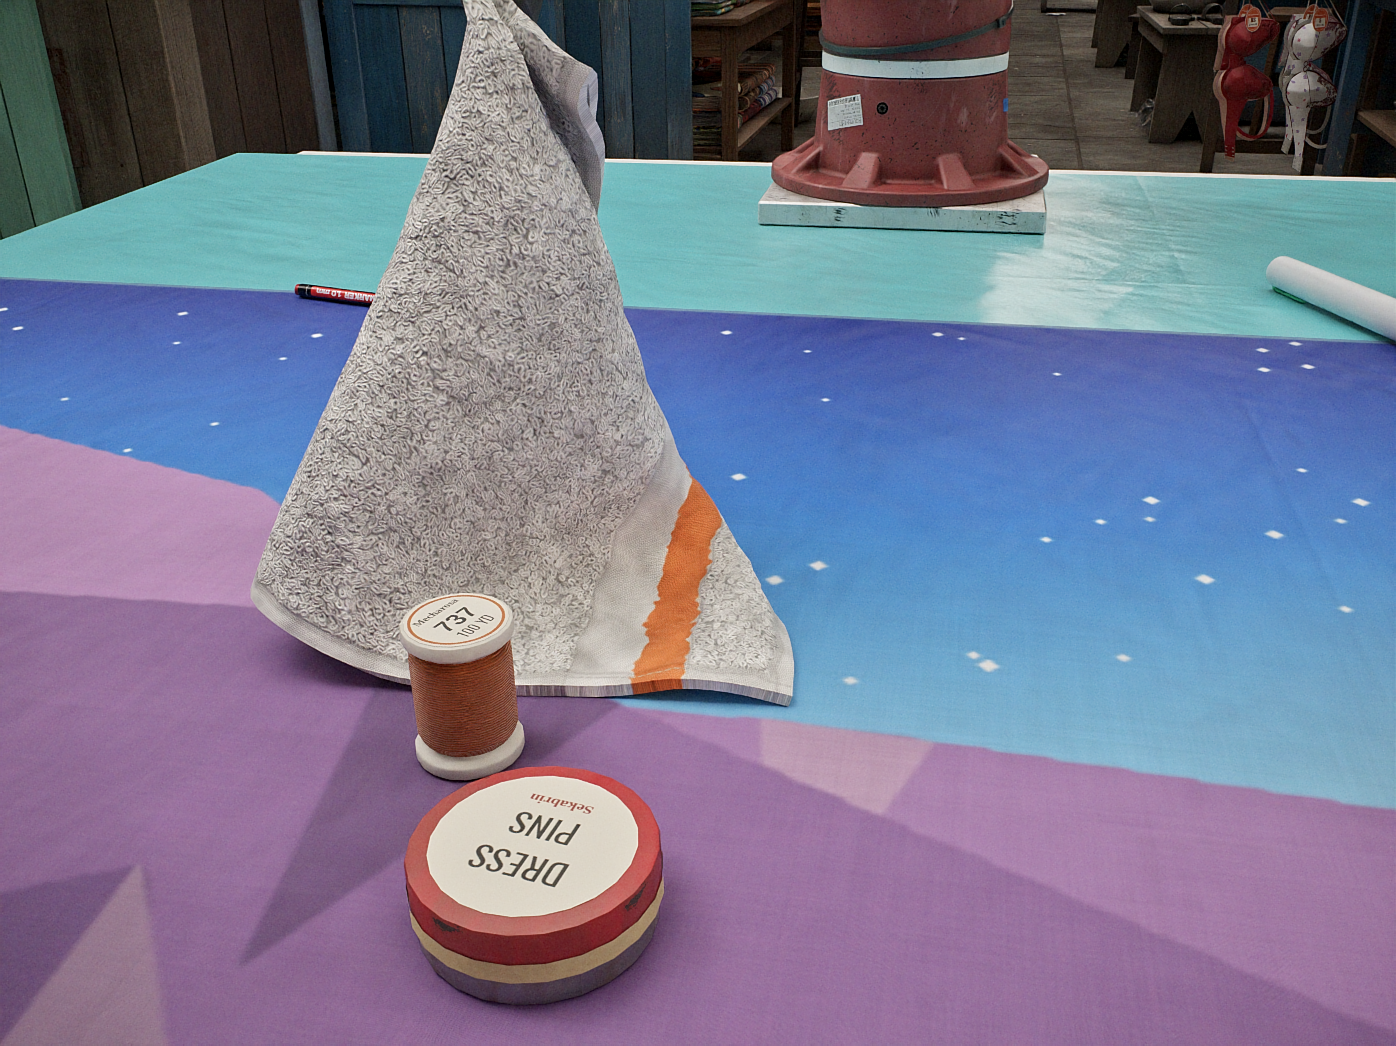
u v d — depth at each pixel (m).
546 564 0.423
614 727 0.380
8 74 2.039
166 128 2.333
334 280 0.819
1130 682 0.398
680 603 0.424
